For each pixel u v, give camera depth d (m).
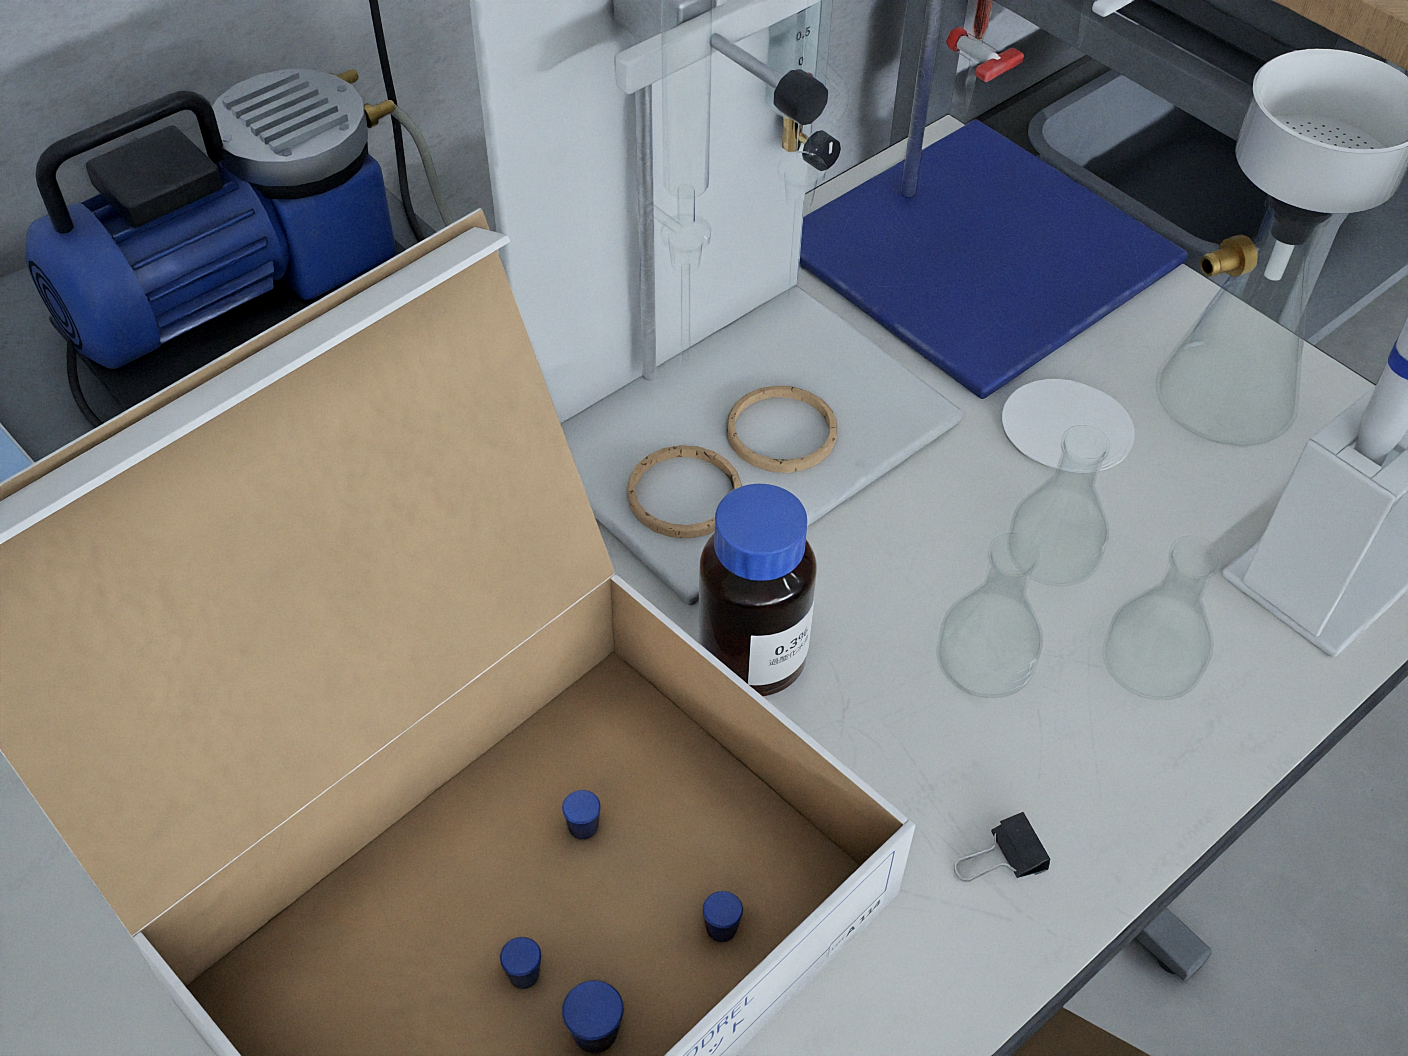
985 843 0.926
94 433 0.707
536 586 0.908
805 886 0.901
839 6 1.834
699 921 0.886
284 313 1.195
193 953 0.845
